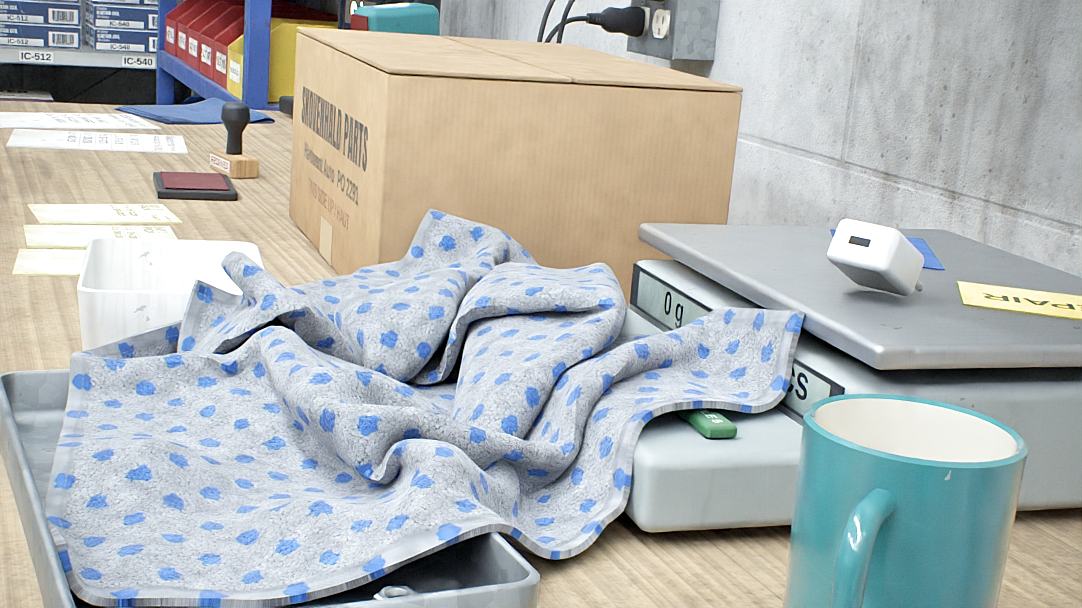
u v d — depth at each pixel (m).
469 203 1.005
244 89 2.203
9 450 0.638
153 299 0.820
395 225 0.991
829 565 0.517
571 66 1.110
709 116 1.049
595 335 0.750
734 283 0.777
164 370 0.737
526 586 0.524
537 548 0.590
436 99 0.978
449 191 0.998
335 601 0.555
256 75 2.192
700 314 0.802
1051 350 0.672
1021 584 0.636
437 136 0.985
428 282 0.858
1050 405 0.686
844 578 0.473
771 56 1.359
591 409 0.683
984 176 1.084
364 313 0.826
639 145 1.037
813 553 0.523
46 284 1.016
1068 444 0.696
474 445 0.640
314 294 0.891
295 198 1.296
